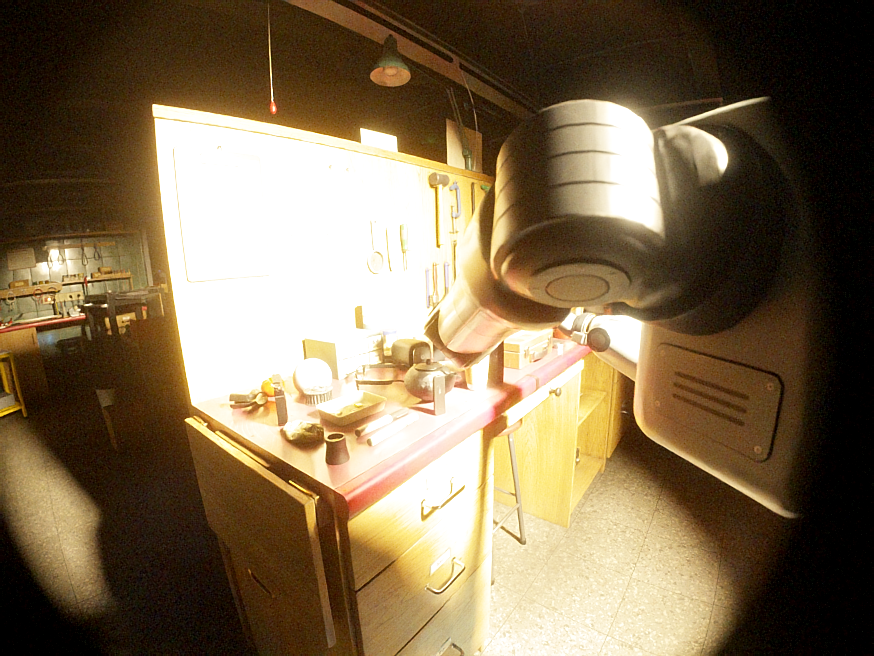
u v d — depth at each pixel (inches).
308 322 45.23
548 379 41.42
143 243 177.36
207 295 36.15
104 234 162.43
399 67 52.52
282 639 34.97
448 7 101.82
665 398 10.22
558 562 55.75
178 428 113.11
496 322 11.99
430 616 31.04
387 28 64.02
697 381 9.10
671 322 8.41
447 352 19.44
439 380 30.14
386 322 55.24
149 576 54.86
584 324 28.33
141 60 110.49
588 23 107.70
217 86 140.14
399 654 28.26
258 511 26.34
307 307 44.91
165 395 111.27
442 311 17.36
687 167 7.07
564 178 7.24
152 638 43.62
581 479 71.84
